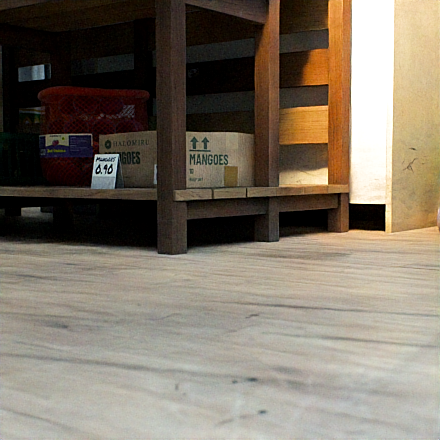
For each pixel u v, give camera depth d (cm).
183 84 162.2
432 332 84.6
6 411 57.1
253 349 76.6
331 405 58.3
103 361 72.0
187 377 66.3
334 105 217.3
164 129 161.2
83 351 76.0
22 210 348.2
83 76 279.7
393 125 216.4
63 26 220.8
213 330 85.9
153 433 52.2
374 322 90.2
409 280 124.4
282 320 91.4
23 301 105.2
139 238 202.6
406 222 225.7
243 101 245.5
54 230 230.7
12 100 302.7
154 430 52.8
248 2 181.0
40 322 90.5
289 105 235.5
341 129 216.5
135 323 89.9
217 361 71.8
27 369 69.1
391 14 214.3
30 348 77.3
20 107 301.5
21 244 187.7
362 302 103.9
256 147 190.5
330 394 61.2
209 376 66.6
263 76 188.2
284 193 193.5
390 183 217.2
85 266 143.7
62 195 181.3
